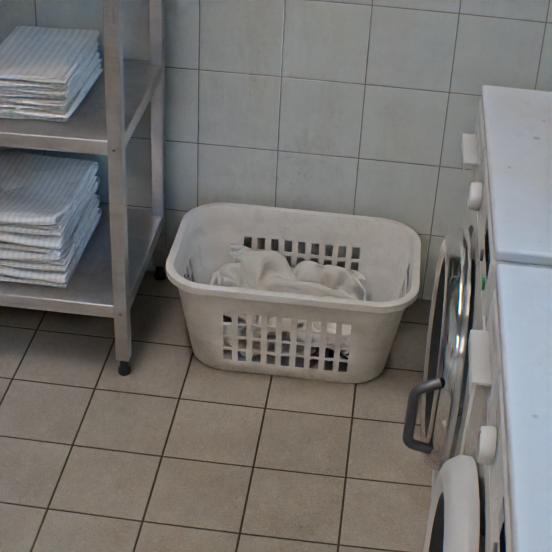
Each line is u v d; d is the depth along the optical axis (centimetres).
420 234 292.4
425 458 204.2
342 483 243.7
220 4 264.9
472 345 158.2
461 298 191.0
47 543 225.3
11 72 241.5
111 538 227.4
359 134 279.1
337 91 273.5
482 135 201.4
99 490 238.6
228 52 271.3
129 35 271.9
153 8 263.1
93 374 271.0
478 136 208.5
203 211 284.8
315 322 272.4
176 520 232.5
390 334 264.0
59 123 243.2
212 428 256.8
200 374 272.9
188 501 237.2
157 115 278.3
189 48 271.9
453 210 287.4
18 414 257.6
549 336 146.7
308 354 267.2
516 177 182.8
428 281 299.9
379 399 267.9
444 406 191.2
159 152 283.9
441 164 280.8
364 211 290.7
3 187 271.0
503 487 127.6
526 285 156.5
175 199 295.5
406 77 269.4
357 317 257.4
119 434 253.7
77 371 271.6
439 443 195.7
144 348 280.4
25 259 261.4
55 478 240.9
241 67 273.1
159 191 290.1
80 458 246.5
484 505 153.7
